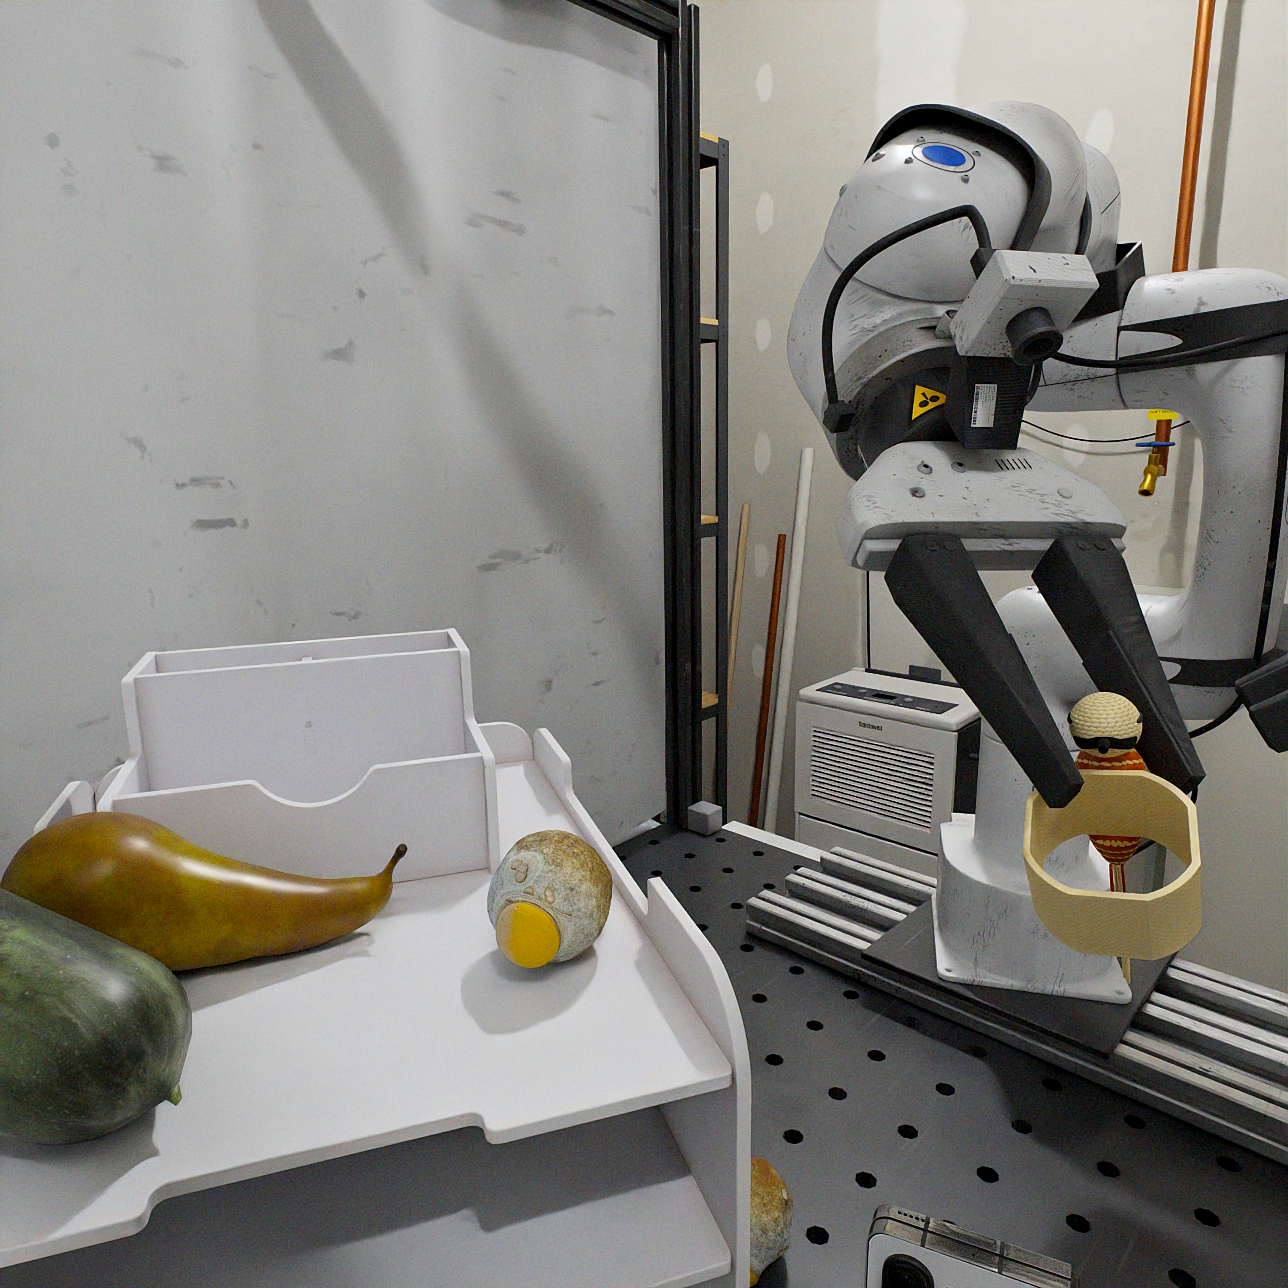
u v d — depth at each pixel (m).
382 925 0.369
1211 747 1.475
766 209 2.360
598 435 0.901
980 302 0.318
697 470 0.951
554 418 0.865
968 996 0.646
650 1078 0.277
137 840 0.322
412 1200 0.319
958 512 0.334
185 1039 0.262
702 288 2.539
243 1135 0.257
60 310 0.572
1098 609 0.318
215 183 0.615
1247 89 1.650
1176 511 1.840
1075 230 0.491
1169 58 1.721
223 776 0.435
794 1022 0.678
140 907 0.313
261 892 0.335
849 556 0.341
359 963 0.342
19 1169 0.246
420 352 0.742
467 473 0.809
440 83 0.735
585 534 0.905
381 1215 0.313
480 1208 0.315
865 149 2.153
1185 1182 0.526
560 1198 0.319
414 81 0.711
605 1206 0.315
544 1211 0.313
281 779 0.444
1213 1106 0.557
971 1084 0.609
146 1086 0.247
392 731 0.456
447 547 0.791
